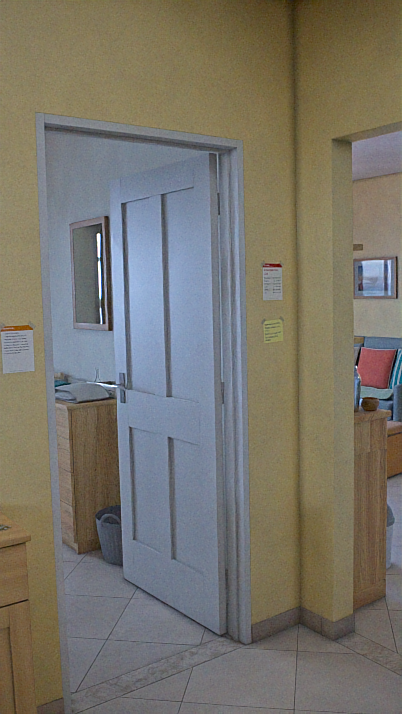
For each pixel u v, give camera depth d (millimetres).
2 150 2086
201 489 2901
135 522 3383
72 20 2191
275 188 2745
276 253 2769
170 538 3120
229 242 2686
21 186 2129
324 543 2827
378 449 3117
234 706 2380
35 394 2200
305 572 2933
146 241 3116
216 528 2838
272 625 2877
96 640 2869
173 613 3105
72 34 2194
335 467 2760
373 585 3161
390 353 6883
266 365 2773
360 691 2446
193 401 2918
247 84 2630
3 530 1878
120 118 2317
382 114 2425
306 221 2777
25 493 2199
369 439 3075
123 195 3217
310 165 2734
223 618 2885
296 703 2387
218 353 2782
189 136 2488
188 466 2987
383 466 3146
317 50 2653
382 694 2422
